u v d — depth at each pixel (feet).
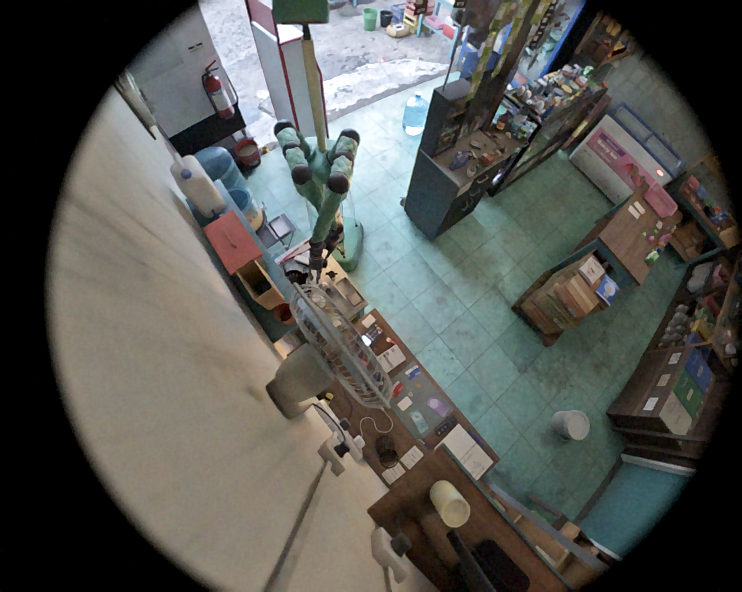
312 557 1.001
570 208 10.306
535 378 8.004
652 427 6.302
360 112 10.652
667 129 8.443
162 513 0.576
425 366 7.782
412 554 1.930
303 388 1.688
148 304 1.237
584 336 8.623
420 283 8.552
